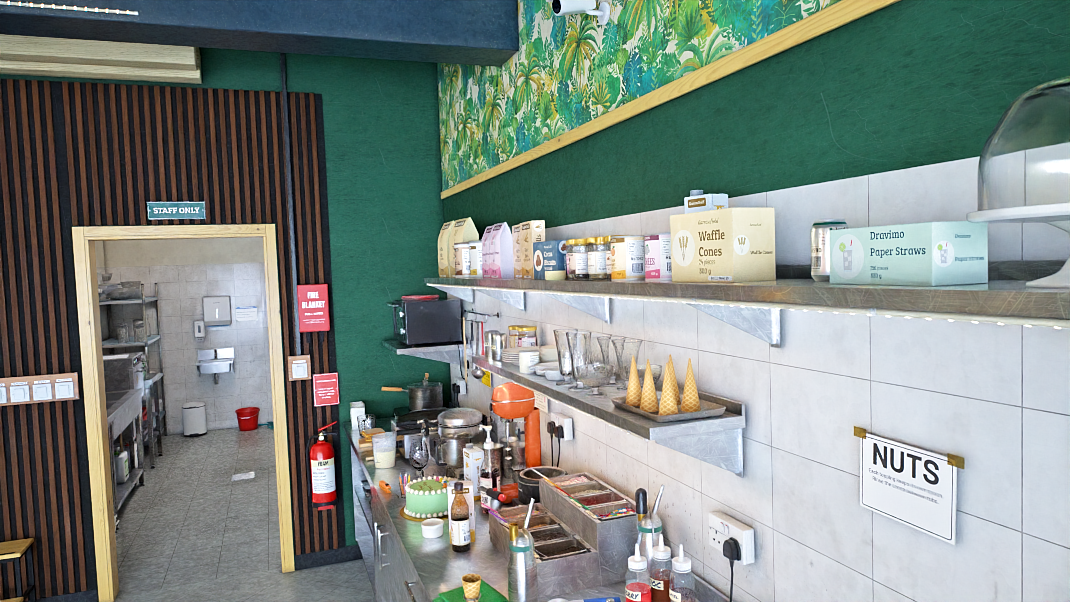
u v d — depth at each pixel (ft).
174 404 27.633
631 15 7.223
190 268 27.648
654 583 6.282
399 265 15.074
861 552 4.723
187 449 25.144
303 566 14.600
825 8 4.698
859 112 4.540
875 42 4.393
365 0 9.557
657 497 6.696
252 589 13.758
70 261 12.965
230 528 17.124
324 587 13.729
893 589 4.490
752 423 5.735
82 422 13.128
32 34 8.921
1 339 12.642
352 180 14.669
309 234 14.364
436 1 9.892
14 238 12.652
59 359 12.963
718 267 4.801
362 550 14.140
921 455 4.182
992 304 2.804
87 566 13.245
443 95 14.786
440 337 13.688
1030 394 3.607
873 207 4.476
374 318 14.933
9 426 12.700
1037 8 3.473
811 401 5.089
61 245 12.876
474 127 12.762
